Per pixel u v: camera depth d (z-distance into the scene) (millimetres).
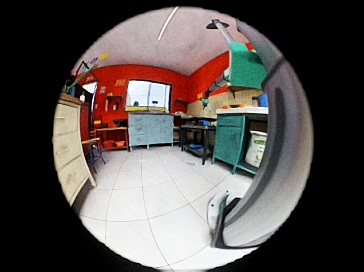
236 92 983
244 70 156
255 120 767
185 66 1647
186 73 2039
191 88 2184
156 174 780
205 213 329
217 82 529
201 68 1599
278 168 51
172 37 541
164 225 234
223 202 329
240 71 174
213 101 1516
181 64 1551
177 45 797
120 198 331
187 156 1380
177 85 2129
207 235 159
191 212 348
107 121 1252
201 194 520
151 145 1986
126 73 1169
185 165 1044
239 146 687
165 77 1845
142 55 932
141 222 213
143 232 148
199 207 388
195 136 2174
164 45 760
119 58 677
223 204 311
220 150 932
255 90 651
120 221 150
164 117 1636
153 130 1555
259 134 533
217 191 531
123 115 1496
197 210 362
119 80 1132
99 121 1062
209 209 328
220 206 334
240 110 614
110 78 933
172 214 327
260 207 51
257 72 121
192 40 629
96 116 982
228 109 748
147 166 924
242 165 677
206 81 1572
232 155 769
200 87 1812
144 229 171
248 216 67
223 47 639
